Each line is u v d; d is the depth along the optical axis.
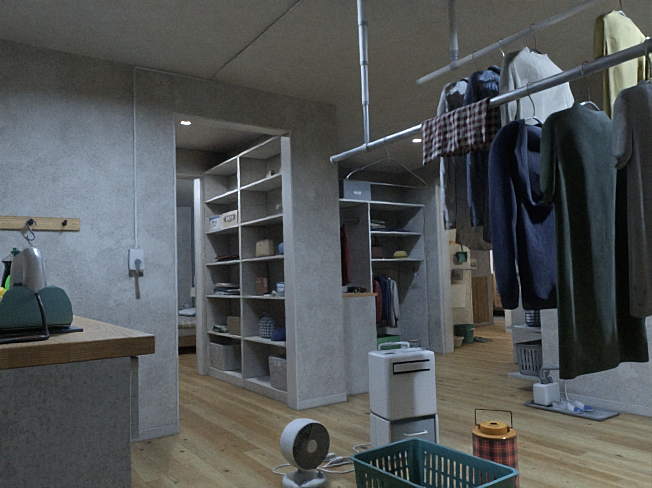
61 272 2.936
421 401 2.707
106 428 0.778
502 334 7.939
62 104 2.998
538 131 1.430
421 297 6.434
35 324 0.873
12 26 2.714
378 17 2.737
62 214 2.959
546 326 3.884
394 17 2.742
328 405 3.831
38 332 0.881
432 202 6.390
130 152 3.193
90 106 3.082
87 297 3.003
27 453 0.719
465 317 7.427
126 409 0.795
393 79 3.604
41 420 0.731
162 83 3.334
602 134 1.333
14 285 0.957
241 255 4.599
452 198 2.148
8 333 0.864
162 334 3.227
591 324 1.254
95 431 0.769
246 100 3.662
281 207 4.546
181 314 8.015
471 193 2.029
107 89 3.143
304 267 3.837
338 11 2.662
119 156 3.155
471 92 2.054
